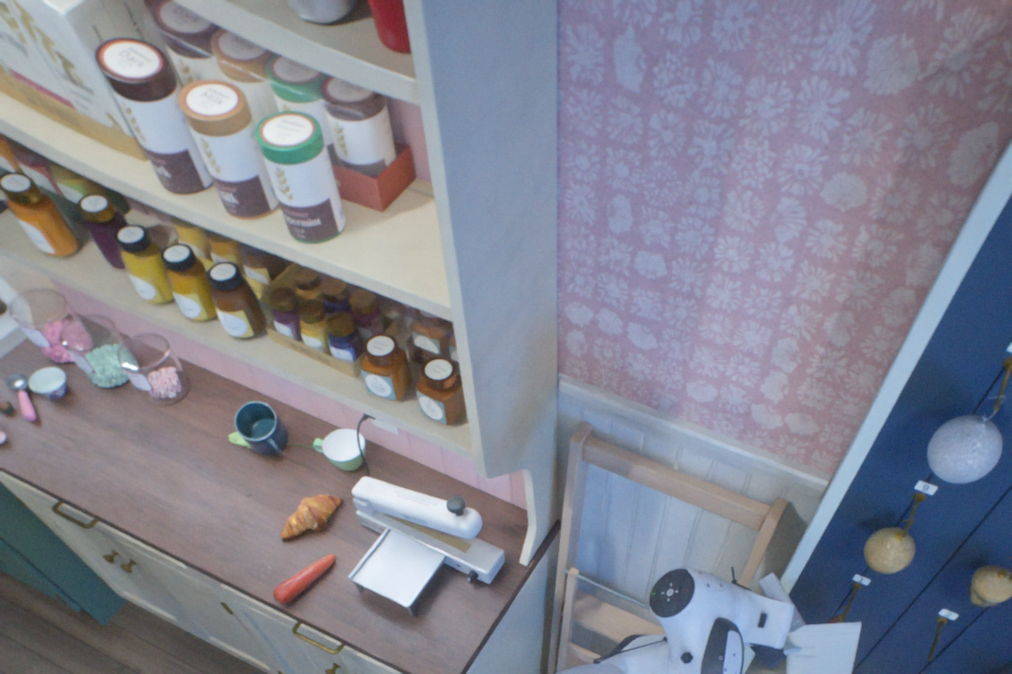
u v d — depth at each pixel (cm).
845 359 99.7
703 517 139.2
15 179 131.4
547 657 208.4
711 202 91.2
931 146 76.3
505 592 154.2
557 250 107.7
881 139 77.7
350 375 124.7
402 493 149.0
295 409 177.4
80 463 170.3
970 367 87.7
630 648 98.6
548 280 108.4
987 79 71.3
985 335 83.9
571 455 133.2
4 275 177.2
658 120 86.5
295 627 164.4
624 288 107.4
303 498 165.5
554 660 189.9
